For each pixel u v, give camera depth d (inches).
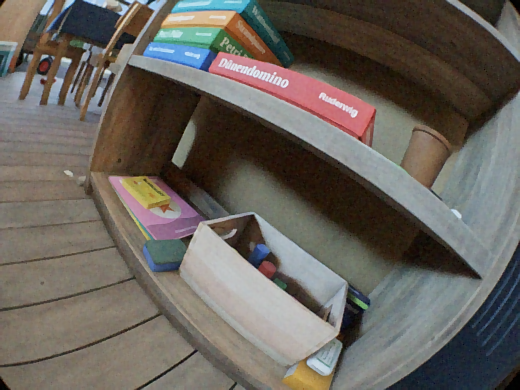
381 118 19.32
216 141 29.44
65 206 16.58
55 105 34.70
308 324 10.80
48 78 26.79
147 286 15.20
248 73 10.77
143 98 20.77
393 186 6.86
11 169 12.02
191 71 11.40
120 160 23.02
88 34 27.66
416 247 14.72
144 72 18.63
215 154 29.53
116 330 10.42
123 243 15.56
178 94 24.56
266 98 9.16
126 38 37.80
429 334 5.84
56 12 16.17
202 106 31.13
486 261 4.41
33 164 16.27
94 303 11.02
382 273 19.79
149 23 14.70
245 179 27.82
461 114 12.72
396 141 18.80
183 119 27.99
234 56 11.27
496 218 5.14
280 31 24.17
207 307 14.12
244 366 10.47
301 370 10.25
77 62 34.38
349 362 10.68
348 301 16.86
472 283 5.05
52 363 4.06
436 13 5.34
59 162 21.11
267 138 26.38
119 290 13.82
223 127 28.83
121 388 6.41
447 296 6.55
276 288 11.82
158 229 18.27
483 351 3.24
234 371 10.60
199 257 14.39
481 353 3.29
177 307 12.64
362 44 15.72
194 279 14.77
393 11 8.37
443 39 7.03
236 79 11.22
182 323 12.47
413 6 6.41
